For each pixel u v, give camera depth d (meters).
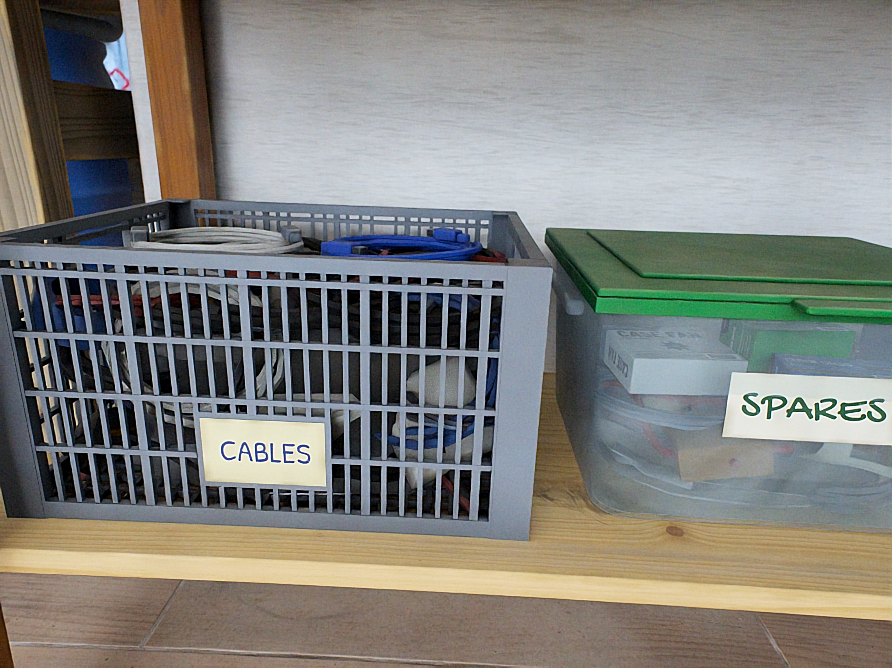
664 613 0.648
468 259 0.499
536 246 0.438
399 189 0.738
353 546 0.416
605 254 0.492
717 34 0.674
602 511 0.465
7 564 0.408
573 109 0.702
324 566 0.399
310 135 0.722
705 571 0.404
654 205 0.732
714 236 0.579
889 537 0.448
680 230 0.740
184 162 0.680
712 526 0.452
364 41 0.689
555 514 0.459
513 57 0.688
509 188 0.732
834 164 0.710
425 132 0.716
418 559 0.405
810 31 0.670
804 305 0.364
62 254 0.377
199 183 0.688
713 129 0.703
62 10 0.933
